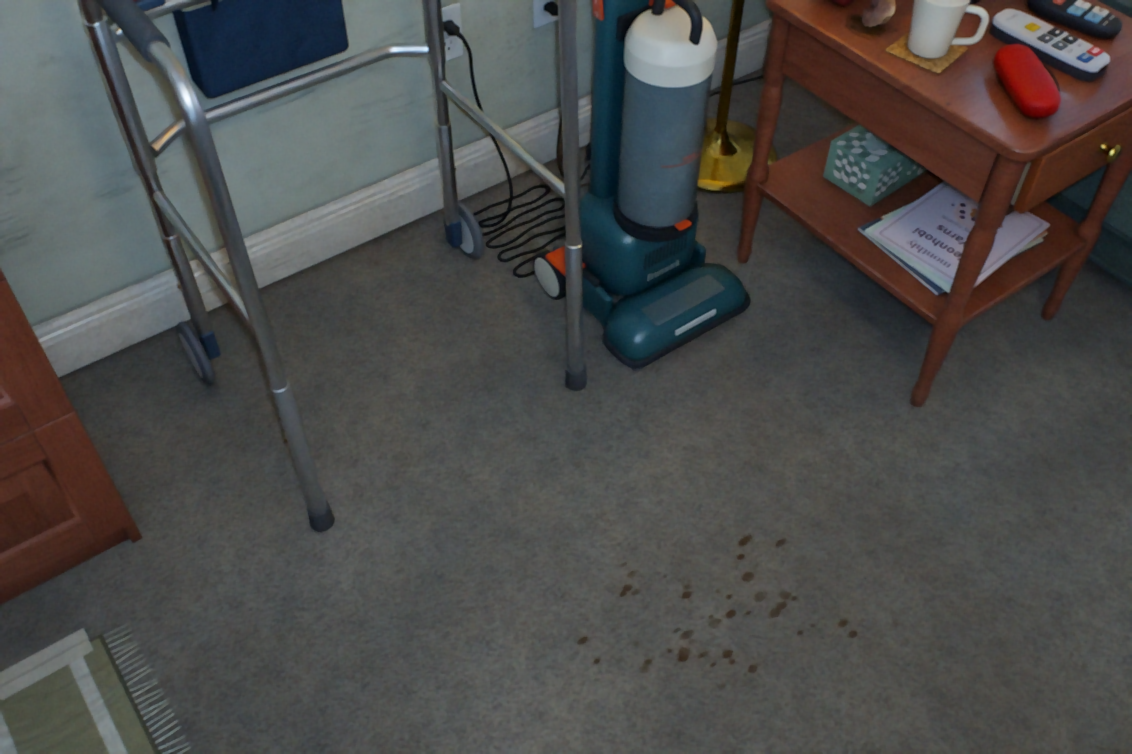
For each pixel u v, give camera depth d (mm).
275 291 2166
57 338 1955
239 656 1638
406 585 1723
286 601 1702
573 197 1683
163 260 2004
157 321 2066
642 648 1655
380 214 2244
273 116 1953
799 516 1819
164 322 2078
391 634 1666
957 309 1784
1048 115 1550
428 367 2034
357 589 1718
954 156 1645
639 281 2026
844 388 2010
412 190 2257
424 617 1686
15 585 1684
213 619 1679
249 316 1444
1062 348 2084
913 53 1670
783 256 2251
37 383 1432
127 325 2029
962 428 1949
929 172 2094
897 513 1825
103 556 1753
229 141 1930
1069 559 1768
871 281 2203
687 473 1876
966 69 1651
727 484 1862
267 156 2000
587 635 1668
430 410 1965
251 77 1739
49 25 1613
